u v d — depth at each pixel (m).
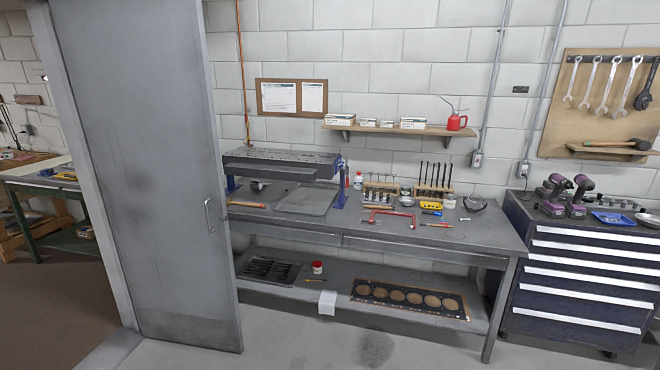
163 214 1.676
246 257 2.641
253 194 2.255
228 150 2.627
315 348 2.026
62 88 1.567
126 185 1.650
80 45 1.408
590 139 1.922
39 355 1.958
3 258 2.827
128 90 1.446
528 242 1.771
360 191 2.327
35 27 1.478
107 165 1.625
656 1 1.640
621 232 1.629
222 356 1.964
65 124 1.648
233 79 2.388
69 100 1.568
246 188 2.364
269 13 2.150
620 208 1.845
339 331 2.158
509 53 1.885
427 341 2.085
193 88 1.385
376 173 2.260
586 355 1.994
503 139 2.063
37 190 2.482
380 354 1.987
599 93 1.828
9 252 2.855
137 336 2.099
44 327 2.167
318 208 2.038
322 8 2.055
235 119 2.506
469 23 1.881
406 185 2.255
